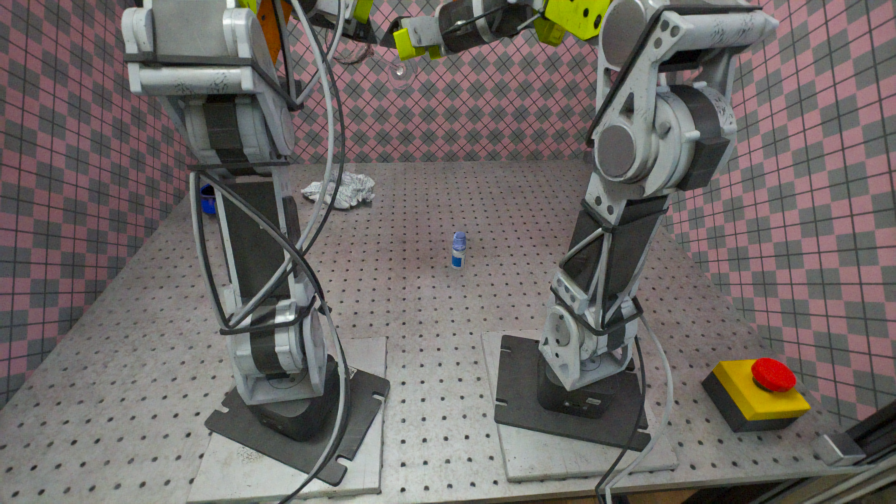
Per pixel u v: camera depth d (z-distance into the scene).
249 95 0.302
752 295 0.583
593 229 0.321
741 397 0.443
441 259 0.695
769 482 0.478
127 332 0.553
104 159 0.627
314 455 0.405
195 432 0.444
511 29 0.413
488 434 0.452
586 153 0.999
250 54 0.259
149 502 0.389
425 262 0.687
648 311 0.606
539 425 0.435
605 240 0.303
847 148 0.449
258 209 0.341
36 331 0.506
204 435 0.442
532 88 0.895
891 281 0.412
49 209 0.530
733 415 0.455
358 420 0.436
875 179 0.423
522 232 0.764
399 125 0.928
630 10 0.232
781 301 0.537
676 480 0.415
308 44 0.800
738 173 0.601
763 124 0.555
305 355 0.384
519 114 0.934
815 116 0.483
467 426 0.457
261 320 0.347
